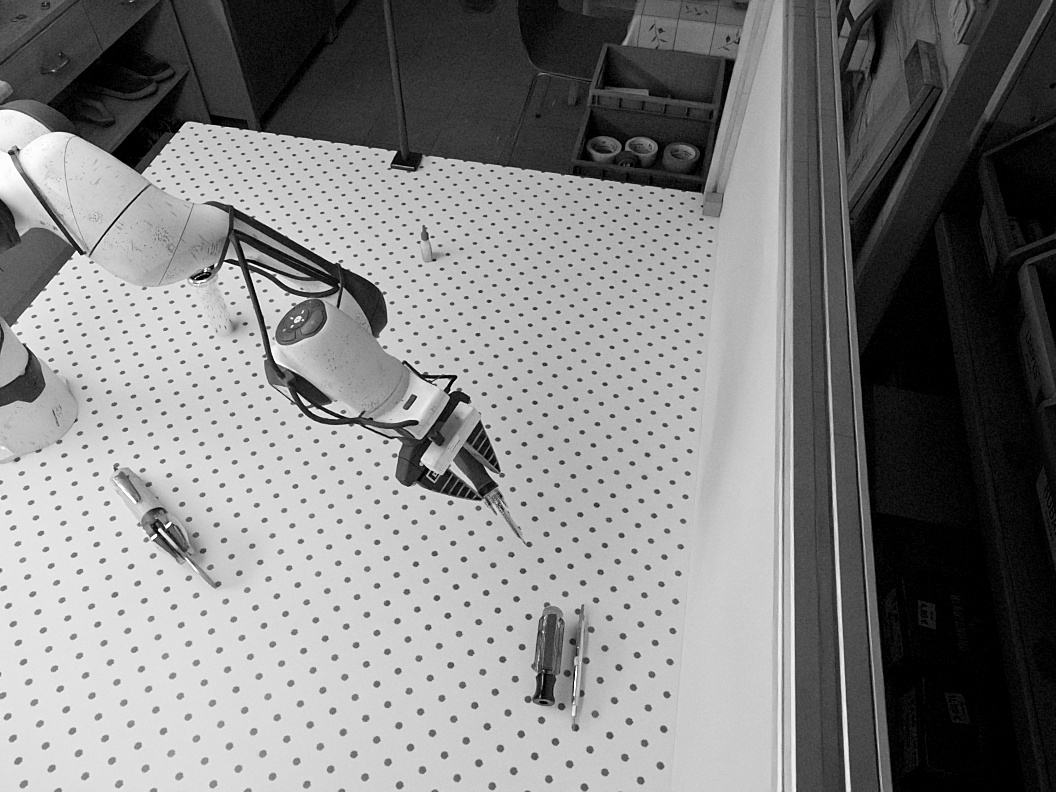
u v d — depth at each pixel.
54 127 0.906
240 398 1.399
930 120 1.924
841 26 2.338
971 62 1.719
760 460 0.787
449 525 1.247
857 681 0.399
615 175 2.290
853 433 0.496
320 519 1.250
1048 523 0.554
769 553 0.677
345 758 1.032
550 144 3.405
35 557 1.204
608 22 3.105
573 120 3.521
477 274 1.607
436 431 0.941
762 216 1.073
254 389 1.412
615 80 2.672
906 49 2.254
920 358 0.970
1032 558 0.566
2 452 1.309
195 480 1.292
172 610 1.154
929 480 0.845
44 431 1.316
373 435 1.353
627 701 1.082
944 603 0.754
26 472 1.297
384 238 1.672
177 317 1.519
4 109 0.899
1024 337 0.659
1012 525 0.583
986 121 0.733
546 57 2.964
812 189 0.665
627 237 1.685
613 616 1.157
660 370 1.454
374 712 1.068
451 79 3.717
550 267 1.623
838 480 0.474
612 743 1.048
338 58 3.817
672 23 2.565
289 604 1.162
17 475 1.294
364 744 1.043
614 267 1.626
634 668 1.110
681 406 1.402
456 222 1.708
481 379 1.434
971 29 1.708
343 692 1.084
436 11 4.122
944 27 1.954
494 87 3.680
